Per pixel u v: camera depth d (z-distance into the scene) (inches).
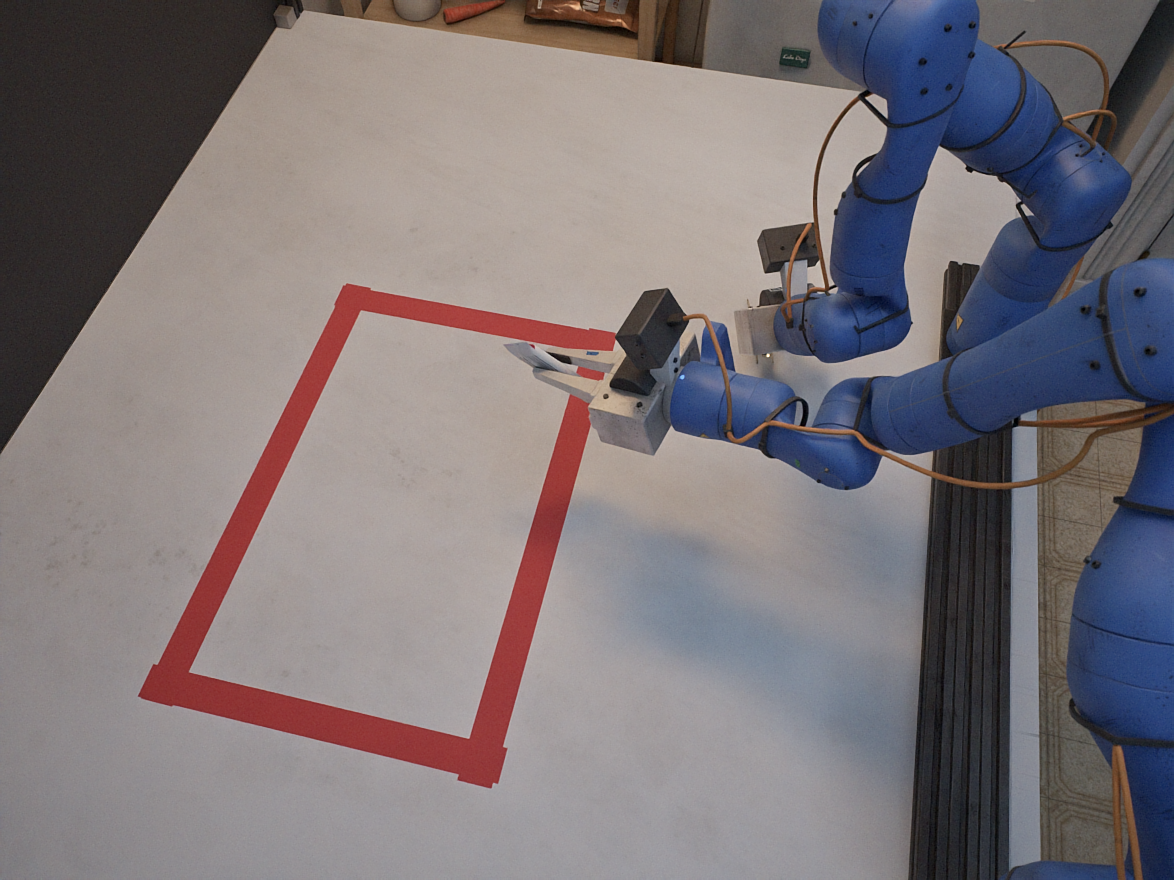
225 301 54.93
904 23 27.41
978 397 27.92
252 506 47.95
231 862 39.34
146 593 45.59
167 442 50.00
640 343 34.90
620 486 48.26
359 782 40.91
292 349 53.07
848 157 60.38
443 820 40.06
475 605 45.03
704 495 47.92
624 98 63.60
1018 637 43.99
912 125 29.63
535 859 39.23
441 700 42.70
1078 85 69.77
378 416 50.67
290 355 52.85
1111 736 24.38
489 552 46.45
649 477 48.51
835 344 37.71
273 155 61.19
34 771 41.37
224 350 53.10
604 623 44.48
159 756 41.61
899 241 34.16
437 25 95.87
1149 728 24.02
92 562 46.48
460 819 40.08
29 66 46.63
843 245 34.82
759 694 42.65
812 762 41.09
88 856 39.56
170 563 46.39
